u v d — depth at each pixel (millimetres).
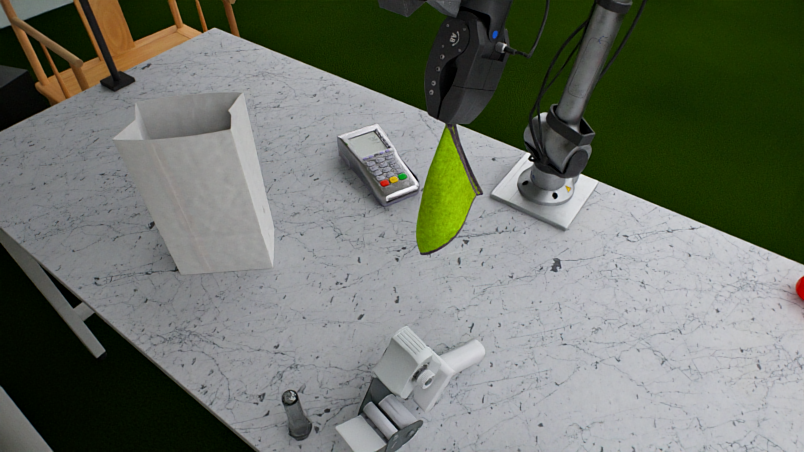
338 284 859
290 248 913
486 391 729
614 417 702
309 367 755
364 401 645
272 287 855
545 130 909
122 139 669
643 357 765
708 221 2043
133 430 1475
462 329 799
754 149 2358
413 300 837
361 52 2972
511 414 706
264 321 809
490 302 833
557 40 3070
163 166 702
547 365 757
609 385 735
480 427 694
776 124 2492
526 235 933
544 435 686
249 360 763
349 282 862
